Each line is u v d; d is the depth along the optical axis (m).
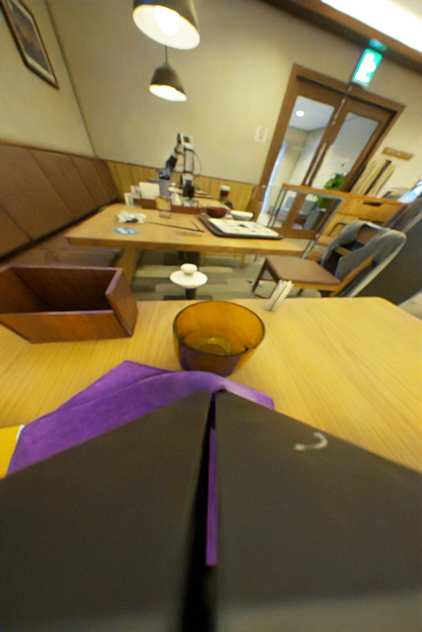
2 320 0.151
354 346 0.251
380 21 1.683
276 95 1.980
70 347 0.189
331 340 0.255
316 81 1.942
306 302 0.336
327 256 1.287
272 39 1.685
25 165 0.922
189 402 0.058
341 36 1.732
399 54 1.828
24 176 0.898
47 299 0.201
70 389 0.155
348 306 0.344
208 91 1.871
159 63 1.682
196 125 2.059
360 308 0.344
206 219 0.856
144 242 0.502
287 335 0.251
